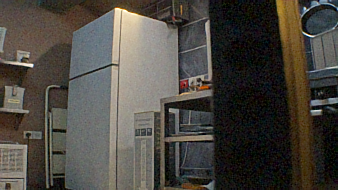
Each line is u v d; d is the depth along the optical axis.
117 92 2.651
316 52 1.763
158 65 2.936
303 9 2.237
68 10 3.554
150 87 2.841
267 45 0.465
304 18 2.128
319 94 1.457
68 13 3.549
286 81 0.443
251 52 0.475
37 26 3.305
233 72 0.485
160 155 2.231
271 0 0.472
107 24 2.800
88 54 2.971
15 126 3.013
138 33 2.859
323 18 2.045
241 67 0.479
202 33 2.954
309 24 2.114
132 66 2.763
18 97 2.876
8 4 3.141
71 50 3.257
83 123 2.857
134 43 2.815
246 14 0.489
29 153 3.052
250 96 0.465
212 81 0.500
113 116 2.574
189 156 2.863
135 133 2.404
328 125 1.430
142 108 2.754
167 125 2.262
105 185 2.483
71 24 3.552
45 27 3.359
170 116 2.405
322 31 2.025
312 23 2.098
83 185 2.728
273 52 0.458
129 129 2.642
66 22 3.518
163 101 2.283
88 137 2.762
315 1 2.171
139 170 2.318
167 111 2.282
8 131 2.966
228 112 0.478
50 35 3.381
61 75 3.392
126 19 2.805
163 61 2.979
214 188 0.467
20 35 3.180
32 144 3.086
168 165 2.209
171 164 2.338
